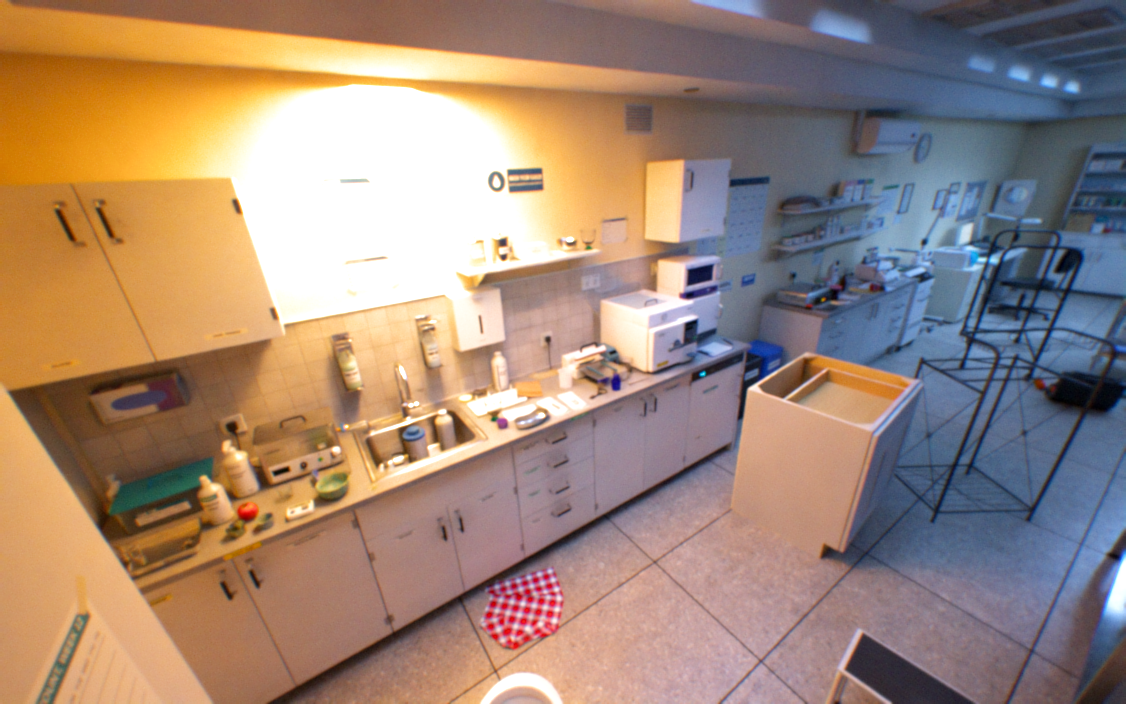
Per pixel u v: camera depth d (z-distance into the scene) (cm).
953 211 504.4
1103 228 631.8
